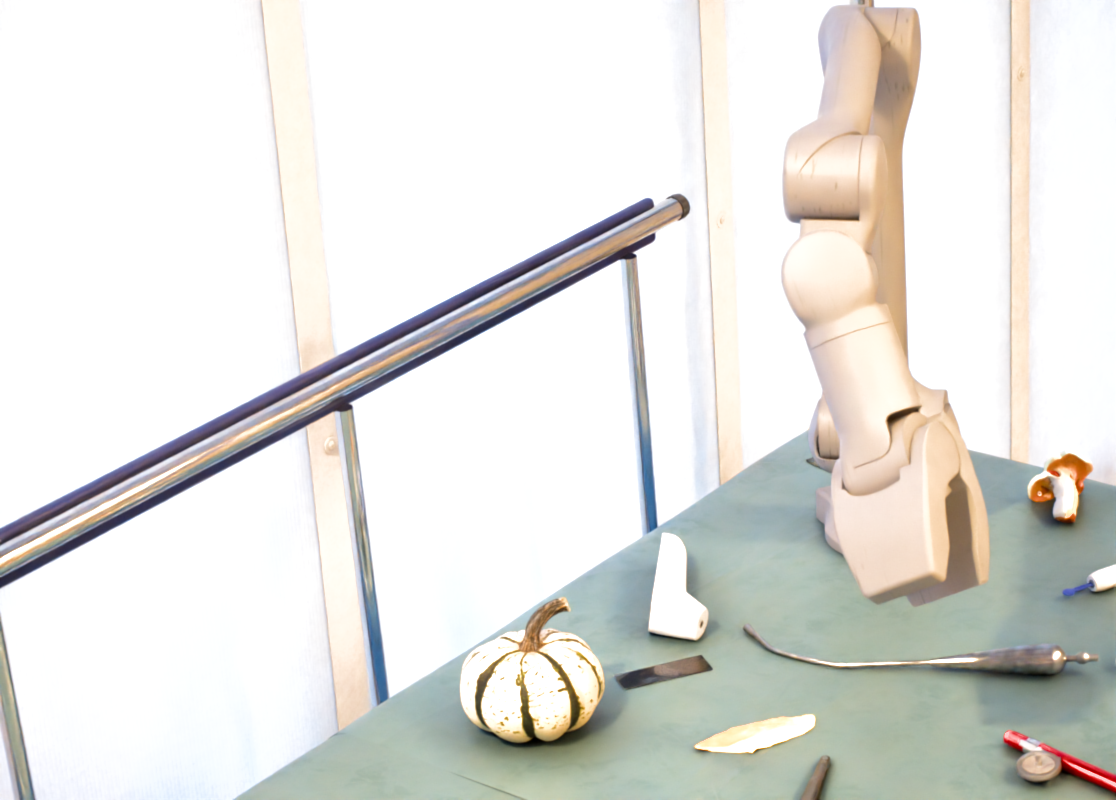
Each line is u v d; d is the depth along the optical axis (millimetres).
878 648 2388
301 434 2509
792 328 3091
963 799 2173
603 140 2763
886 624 2425
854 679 2344
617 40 2747
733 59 2901
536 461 2786
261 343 2446
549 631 2306
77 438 2302
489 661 2269
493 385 2709
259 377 2453
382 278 2551
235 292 2408
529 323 2732
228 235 2388
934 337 3333
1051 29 3396
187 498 2415
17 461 2257
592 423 2844
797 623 2436
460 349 2659
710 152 2899
